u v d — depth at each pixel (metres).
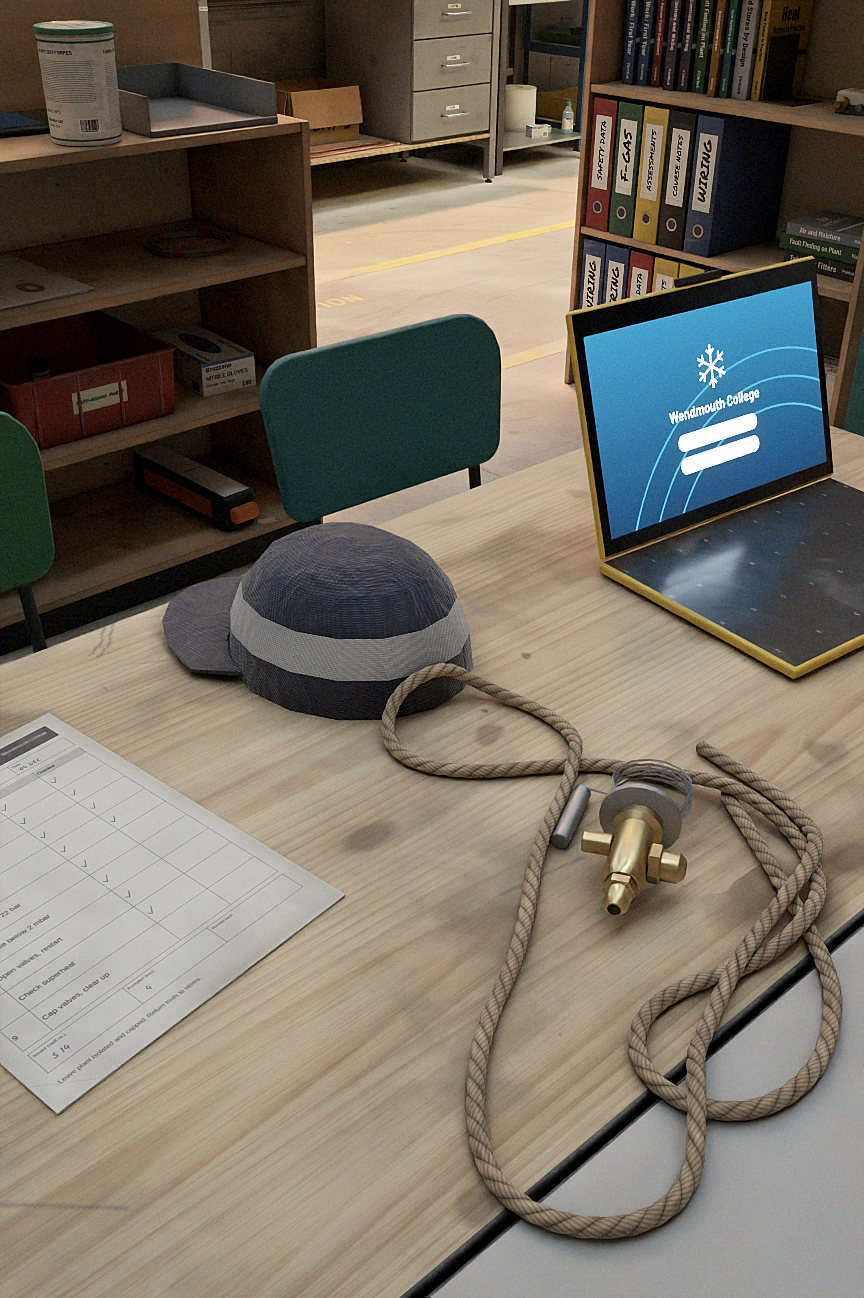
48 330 2.520
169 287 2.278
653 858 0.758
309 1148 0.627
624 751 0.910
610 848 0.776
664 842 0.803
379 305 4.276
